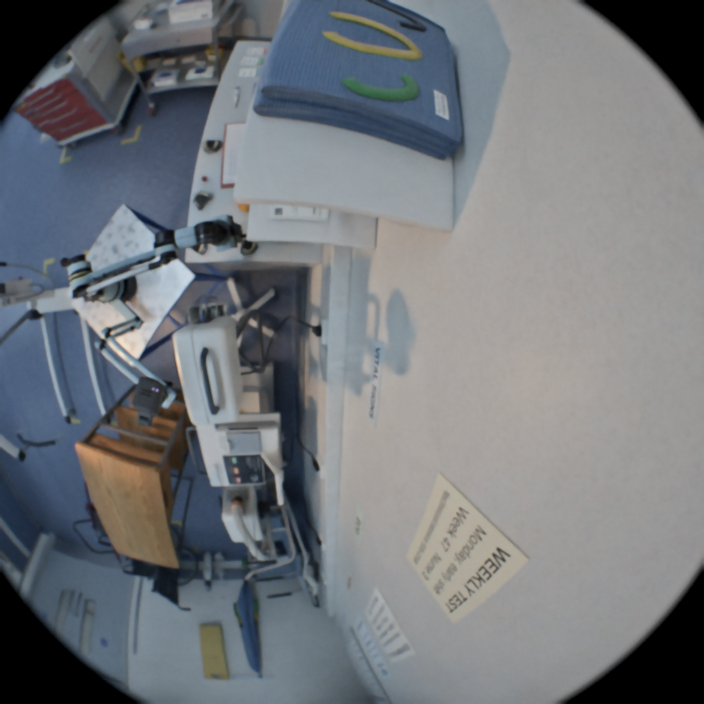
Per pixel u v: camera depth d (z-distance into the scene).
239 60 0.520
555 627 0.088
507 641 0.133
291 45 0.127
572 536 0.135
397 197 0.277
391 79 0.176
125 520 0.767
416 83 0.185
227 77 0.544
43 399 1.062
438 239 0.354
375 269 0.572
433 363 0.387
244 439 0.956
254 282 1.675
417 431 0.430
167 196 1.252
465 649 0.191
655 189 0.063
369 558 0.646
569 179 0.143
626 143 0.069
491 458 0.267
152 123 0.971
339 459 0.892
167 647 0.658
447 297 0.349
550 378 0.198
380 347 0.558
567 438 0.172
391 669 0.409
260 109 0.176
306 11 0.105
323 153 0.232
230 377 0.560
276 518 1.715
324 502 0.958
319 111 0.191
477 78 0.189
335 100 0.174
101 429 1.402
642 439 0.097
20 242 0.651
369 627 0.642
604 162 0.100
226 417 0.571
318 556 1.794
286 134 0.210
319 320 0.809
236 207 0.769
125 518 0.766
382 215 0.285
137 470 0.765
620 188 0.096
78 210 0.931
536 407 0.212
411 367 0.448
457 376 0.335
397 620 0.438
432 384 0.390
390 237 0.495
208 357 0.522
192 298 1.534
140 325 0.679
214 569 1.943
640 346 0.107
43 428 1.073
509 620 0.154
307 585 1.262
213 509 1.994
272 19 0.575
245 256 0.834
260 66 0.569
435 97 0.198
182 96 0.974
